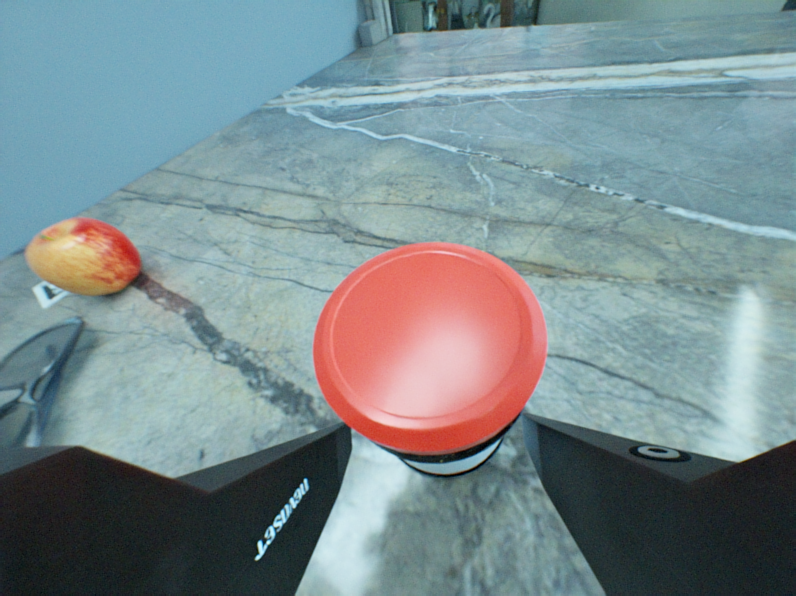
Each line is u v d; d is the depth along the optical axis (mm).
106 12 366
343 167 353
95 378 227
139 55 403
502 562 124
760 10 1553
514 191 268
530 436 85
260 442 173
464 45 546
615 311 181
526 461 144
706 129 270
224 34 468
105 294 275
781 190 213
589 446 57
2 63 323
